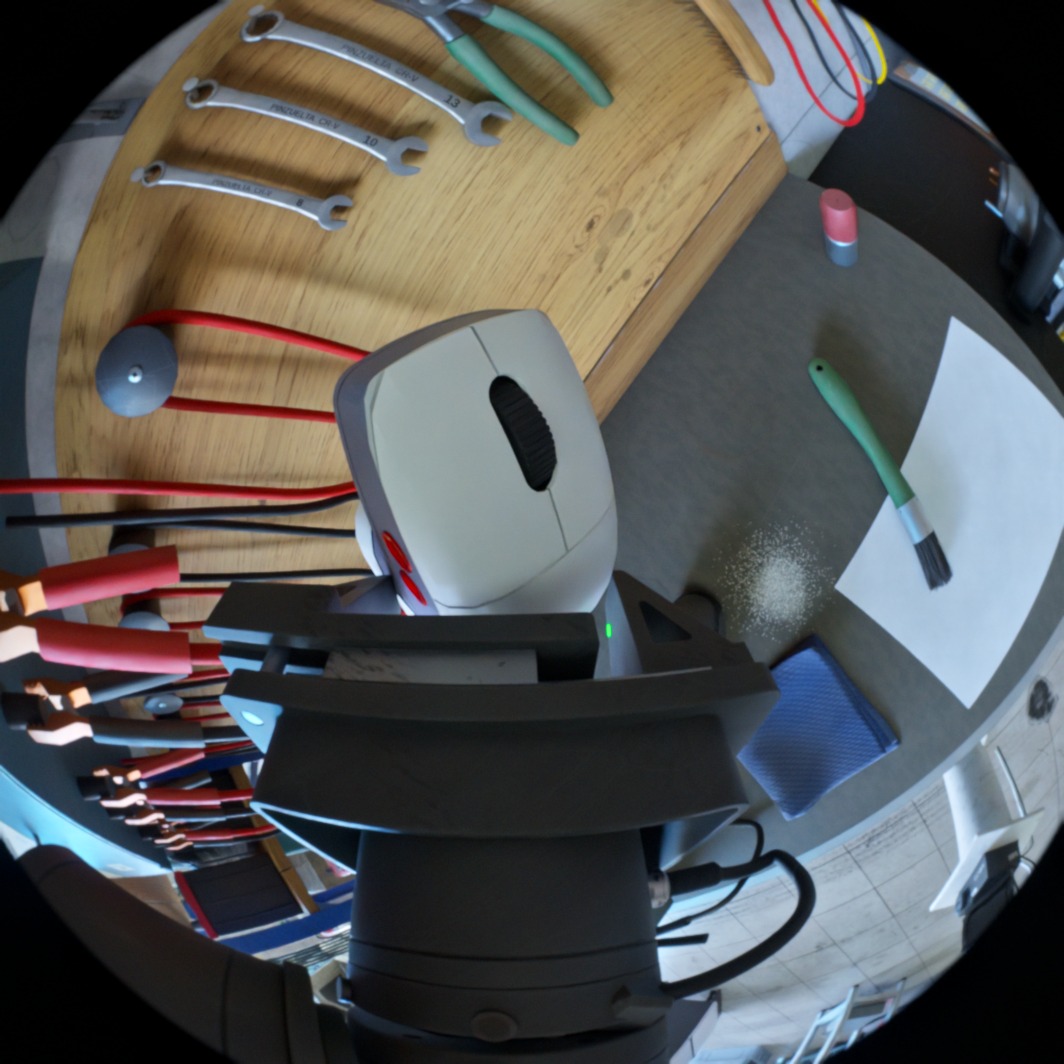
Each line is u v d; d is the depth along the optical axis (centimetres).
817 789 28.0
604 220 24.4
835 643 29.5
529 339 8.6
